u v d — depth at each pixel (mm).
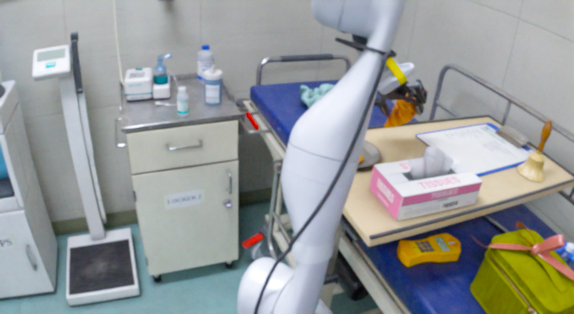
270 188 2401
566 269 714
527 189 933
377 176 847
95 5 1533
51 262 1729
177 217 1652
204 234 1751
